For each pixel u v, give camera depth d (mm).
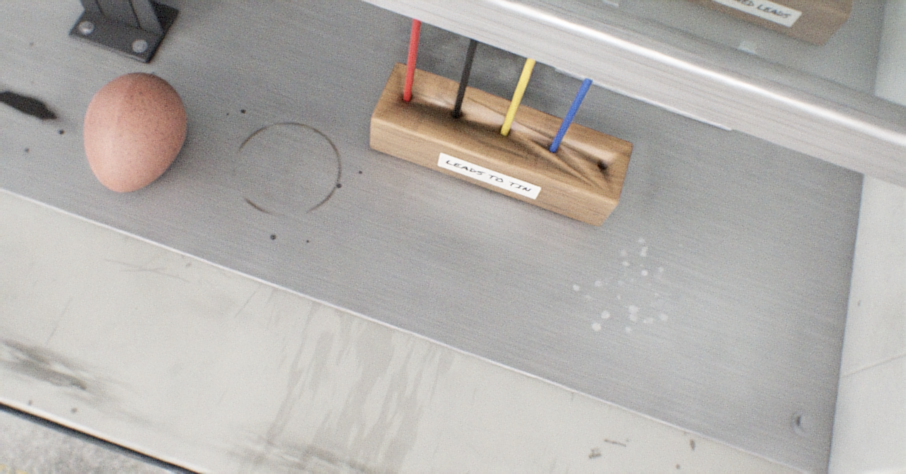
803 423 507
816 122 184
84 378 473
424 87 526
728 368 521
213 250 509
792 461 502
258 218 521
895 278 504
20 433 1287
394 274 518
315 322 503
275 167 537
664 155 578
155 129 482
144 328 489
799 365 528
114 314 490
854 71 630
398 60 582
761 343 530
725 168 580
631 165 571
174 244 507
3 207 507
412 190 542
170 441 465
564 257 537
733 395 514
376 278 515
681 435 504
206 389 479
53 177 515
